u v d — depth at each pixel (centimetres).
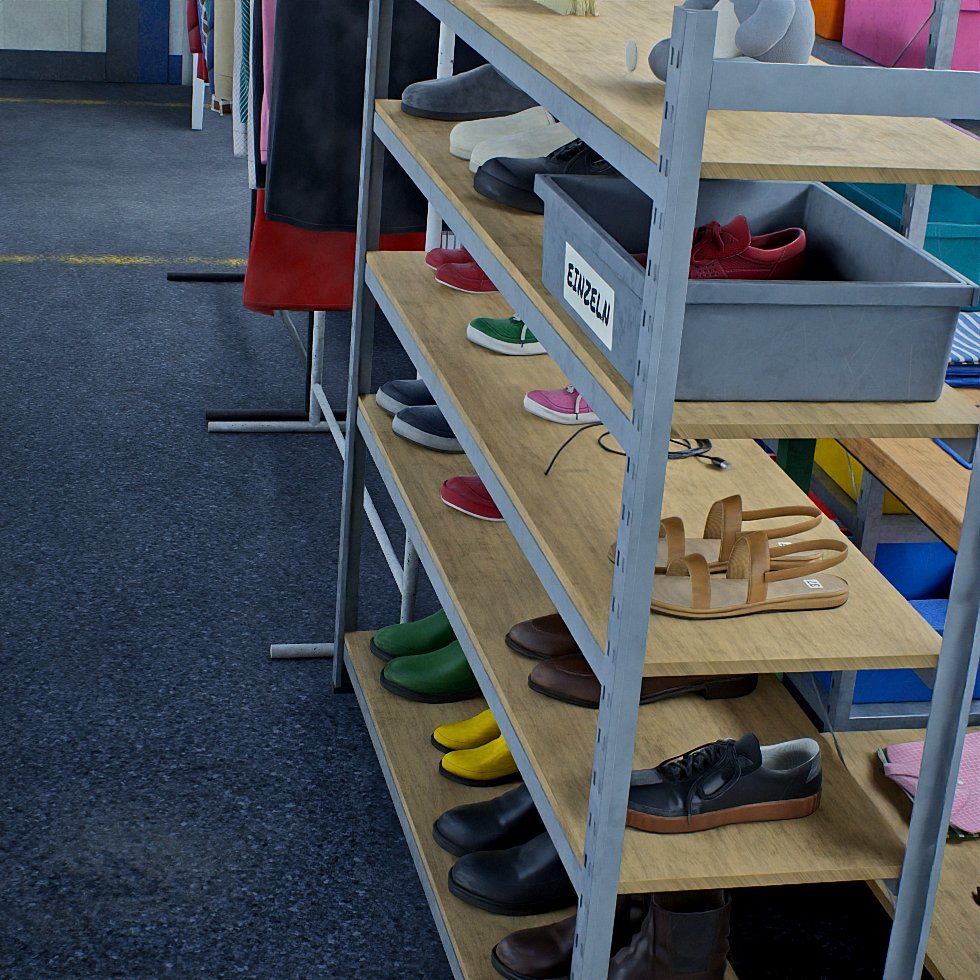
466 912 297.5
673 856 227.6
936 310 211.0
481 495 313.5
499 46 259.2
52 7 895.6
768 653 216.9
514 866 299.3
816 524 236.9
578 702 258.9
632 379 211.0
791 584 229.7
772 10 215.4
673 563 229.1
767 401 211.8
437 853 311.9
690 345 206.7
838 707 355.7
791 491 262.2
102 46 906.4
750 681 265.1
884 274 229.3
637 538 204.2
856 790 244.6
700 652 215.9
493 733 341.1
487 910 296.9
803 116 219.1
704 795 231.6
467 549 303.5
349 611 380.7
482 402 285.2
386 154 422.1
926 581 404.7
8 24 894.2
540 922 296.6
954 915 293.5
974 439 212.9
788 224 250.8
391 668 358.1
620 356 214.9
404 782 331.1
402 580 402.4
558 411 278.5
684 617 222.9
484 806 313.9
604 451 270.6
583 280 227.1
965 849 310.9
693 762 234.3
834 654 217.9
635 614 209.3
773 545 239.9
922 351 212.7
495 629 278.6
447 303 329.0
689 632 220.3
